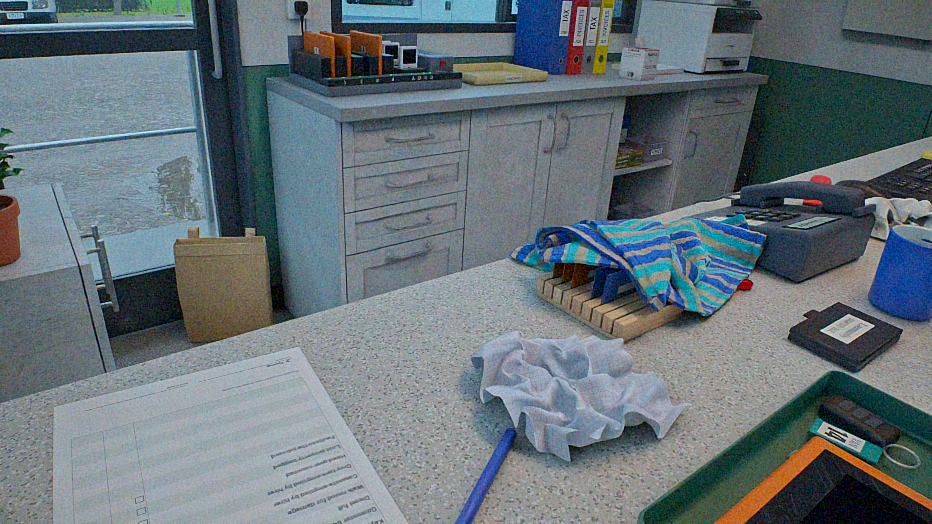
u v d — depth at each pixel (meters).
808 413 0.524
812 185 0.861
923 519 0.395
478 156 2.070
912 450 0.485
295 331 0.608
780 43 3.349
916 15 2.717
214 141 2.109
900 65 2.902
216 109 2.071
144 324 2.201
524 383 0.512
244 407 0.497
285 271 2.339
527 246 0.789
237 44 1.949
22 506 0.390
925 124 2.874
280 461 0.445
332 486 0.426
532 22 2.505
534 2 2.470
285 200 2.161
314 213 1.967
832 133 3.238
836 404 0.516
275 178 2.195
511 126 2.121
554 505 0.422
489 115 2.031
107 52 1.805
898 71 2.915
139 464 0.432
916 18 2.720
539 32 2.486
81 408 0.482
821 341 0.614
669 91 2.527
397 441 0.473
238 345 0.579
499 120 2.066
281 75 2.090
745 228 0.808
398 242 2.001
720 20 3.066
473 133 2.018
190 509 0.399
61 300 1.012
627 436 0.492
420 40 2.371
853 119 3.136
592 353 0.554
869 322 0.657
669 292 0.647
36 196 1.290
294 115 1.921
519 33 2.580
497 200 2.218
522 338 0.572
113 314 2.117
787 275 0.775
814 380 0.577
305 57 1.876
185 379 0.526
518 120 2.120
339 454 0.455
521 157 2.209
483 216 2.205
